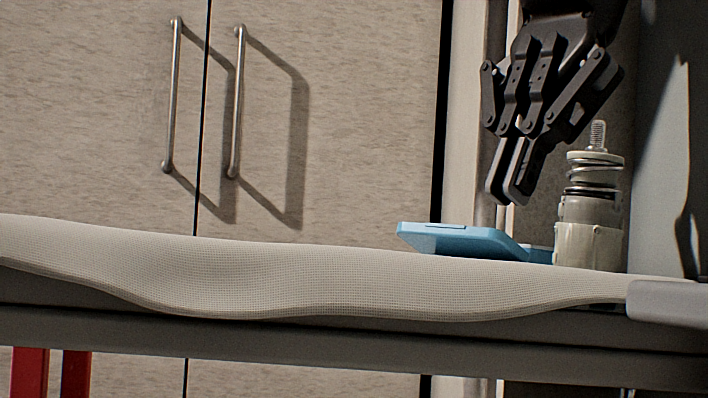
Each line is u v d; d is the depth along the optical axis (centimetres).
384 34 174.6
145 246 65.6
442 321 67.3
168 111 164.9
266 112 171.2
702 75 98.7
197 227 169.2
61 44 166.1
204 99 171.3
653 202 106.1
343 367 69.3
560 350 71.6
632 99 110.8
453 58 175.4
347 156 173.3
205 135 169.6
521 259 85.7
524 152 91.0
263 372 170.5
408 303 67.2
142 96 168.0
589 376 71.9
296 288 66.4
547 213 109.1
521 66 93.8
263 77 171.2
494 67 97.7
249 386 170.1
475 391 124.4
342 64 173.4
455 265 69.3
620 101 110.6
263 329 68.4
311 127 172.4
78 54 166.5
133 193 167.6
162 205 168.3
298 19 172.3
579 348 72.0
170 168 165.3
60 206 165.7
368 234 173.7
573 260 78.7
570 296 69.3
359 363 69.3
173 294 64.6
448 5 179.9
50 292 66.6
